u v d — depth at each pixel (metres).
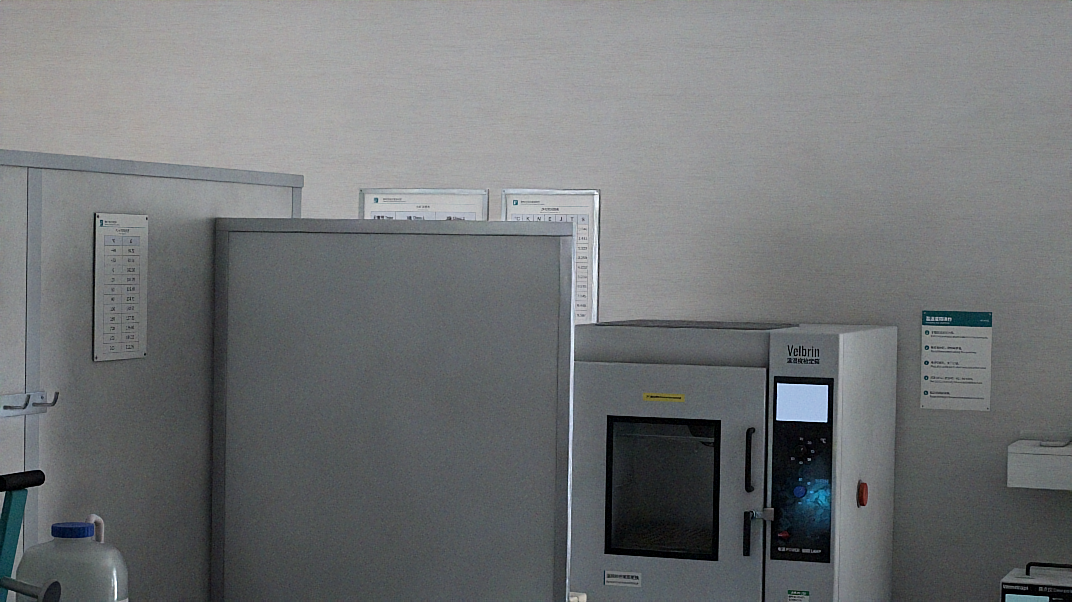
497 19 7.358
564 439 4.766
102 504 4.616
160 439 4.836
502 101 7.357
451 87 7.415
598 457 6.366
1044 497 6.800
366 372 4.919
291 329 4.977
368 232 4.908
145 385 4.770
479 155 7.387
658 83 7.180
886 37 6.935
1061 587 6.353
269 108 7.636
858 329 6.509
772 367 6.194
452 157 7.418
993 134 6.832
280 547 4.995
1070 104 6.755
